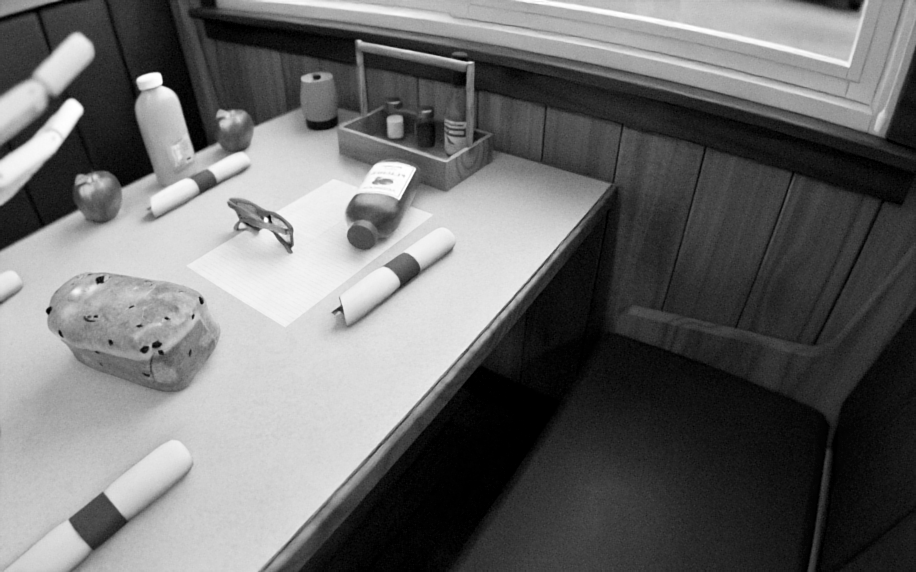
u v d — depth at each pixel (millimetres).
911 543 442
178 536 396
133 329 475
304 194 869
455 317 640
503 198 872
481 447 1340
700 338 967
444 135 1005
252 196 861
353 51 1107
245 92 1403
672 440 833
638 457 810
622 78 807
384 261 726
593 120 917
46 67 208
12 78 1034
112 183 771
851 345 806
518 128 1007
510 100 986
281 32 1194
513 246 763
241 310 635
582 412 892
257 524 414
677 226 927
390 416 518
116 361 495
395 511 1183
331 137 1057
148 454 459
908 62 612
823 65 705
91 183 747
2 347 551
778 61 738
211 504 425
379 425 509
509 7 929
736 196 843
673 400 904
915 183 676
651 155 891
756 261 876
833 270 806
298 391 538
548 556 679
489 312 649
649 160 897
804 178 768
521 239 778
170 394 522
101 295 499
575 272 1100
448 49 942
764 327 924
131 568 367
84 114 1206
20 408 483
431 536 1135
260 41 1248
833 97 716
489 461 1306
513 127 1012
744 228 861
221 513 419
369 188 775
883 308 749
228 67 1393
